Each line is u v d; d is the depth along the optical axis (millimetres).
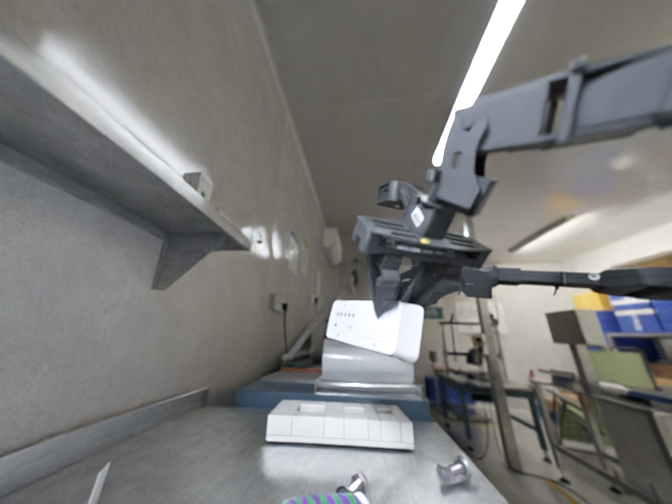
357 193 2731
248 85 1169
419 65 1463
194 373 765
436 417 3421
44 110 320
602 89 168
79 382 468
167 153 673
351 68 1486
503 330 4446
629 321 3219
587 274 428
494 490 393
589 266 4158
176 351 693
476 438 2759
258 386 894
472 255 281
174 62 713
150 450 481
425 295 296
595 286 431
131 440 527
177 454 464
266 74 1398
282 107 1673
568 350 4244
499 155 2128
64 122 334
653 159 2191
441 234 258
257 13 1261
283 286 1640
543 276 453
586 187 2540
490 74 1510
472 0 1212
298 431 515
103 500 349
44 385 423
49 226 427
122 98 557
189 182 579
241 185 1083
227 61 992
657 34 1370
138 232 581
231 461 438
